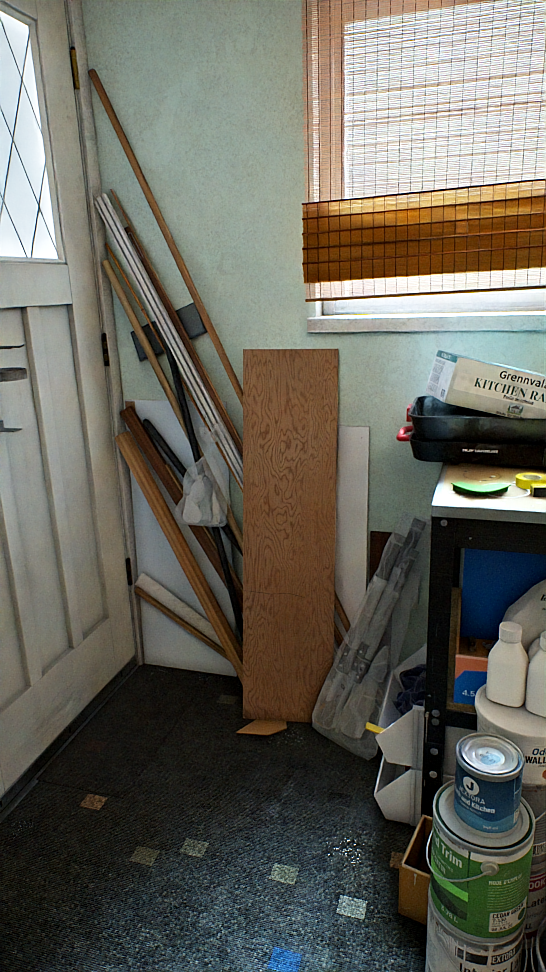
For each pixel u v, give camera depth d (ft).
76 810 5.612
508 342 5.748
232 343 6.469
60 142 5.823
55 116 5.740
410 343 5.986
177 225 6.288
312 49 5.538
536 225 5.269
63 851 5.209
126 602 7.380
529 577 5.216
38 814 5.584
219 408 6.455
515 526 4.181
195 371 6.378
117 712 6.869
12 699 5.696
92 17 5.966
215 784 5.847
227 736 6.462
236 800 5.658
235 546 6.907
